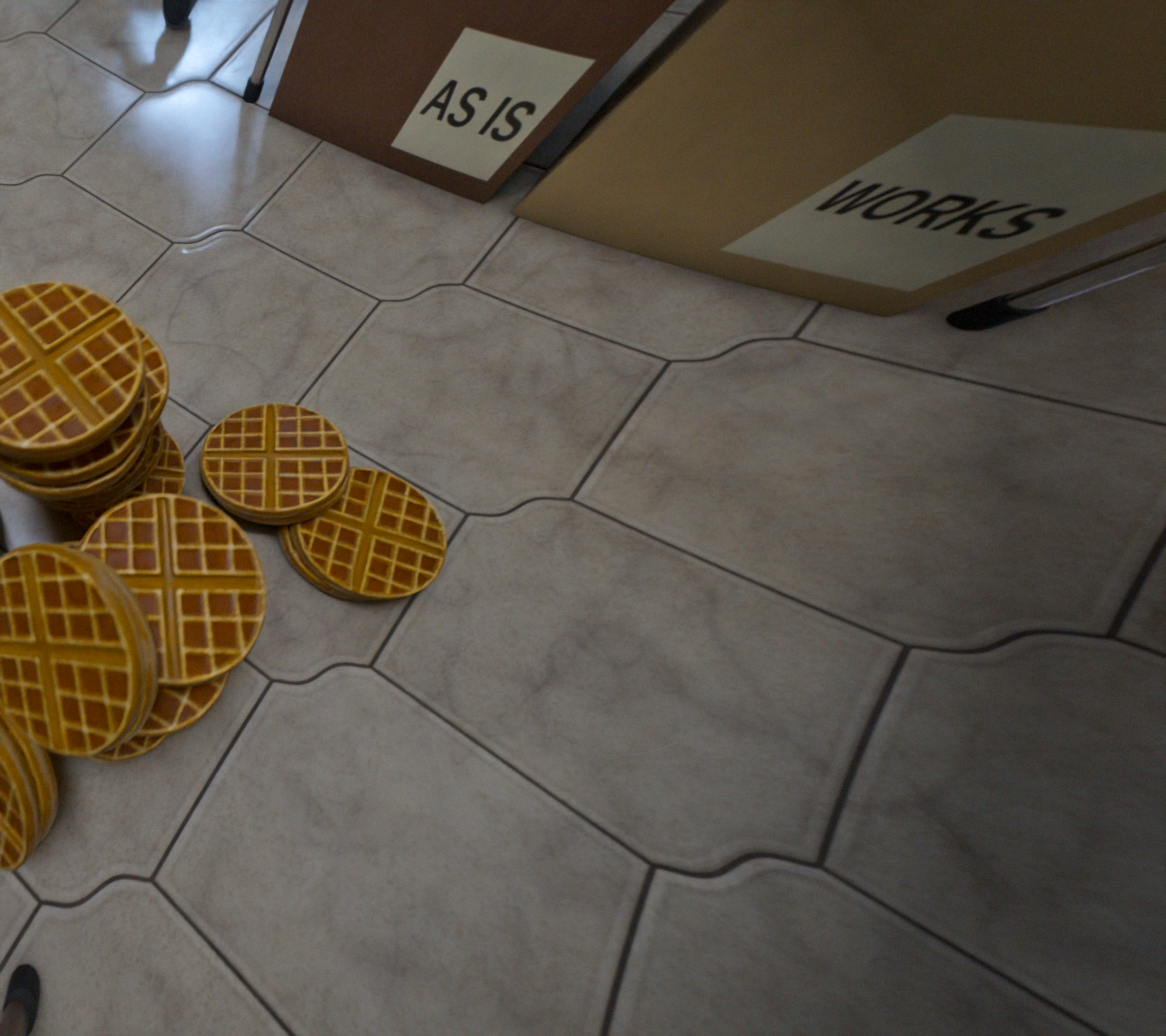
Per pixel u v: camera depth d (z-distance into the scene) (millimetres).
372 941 444
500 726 498
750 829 475
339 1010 431
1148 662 521
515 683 511
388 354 651
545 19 599
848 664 518
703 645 523
